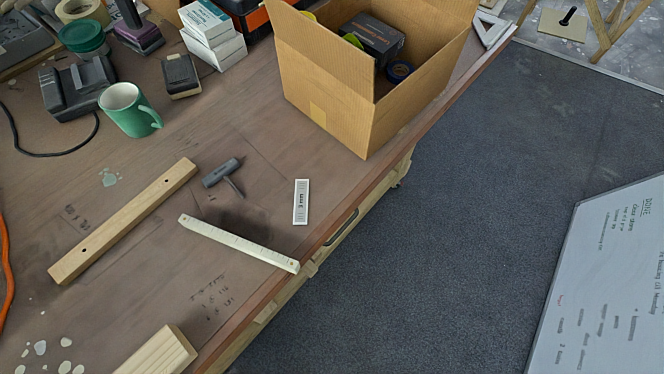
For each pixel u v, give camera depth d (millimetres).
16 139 692
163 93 765
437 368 1311
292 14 502
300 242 586
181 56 772
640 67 2164
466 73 798
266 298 551
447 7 634
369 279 1484
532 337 1367
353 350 1343
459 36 609
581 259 1399
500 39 861
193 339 508
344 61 491
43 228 599
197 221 570
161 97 759
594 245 1381
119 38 828
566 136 1885
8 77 784
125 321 521
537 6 2493
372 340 1361
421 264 1518
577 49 2251
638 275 1118
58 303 535
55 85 706
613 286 1179
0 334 509
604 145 1854
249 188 640
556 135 1889
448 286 1469
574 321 1236
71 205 622
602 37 2030
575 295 1308
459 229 1604
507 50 2250
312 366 1314
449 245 1563
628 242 1237
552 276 1491
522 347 1348
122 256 573
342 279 1484
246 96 760
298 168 663
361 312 1415
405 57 797
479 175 1756
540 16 2432
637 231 1232
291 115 732
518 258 1532
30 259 570
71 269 542
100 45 786
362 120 577
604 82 2099
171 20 884
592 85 2086
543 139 1875
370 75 467
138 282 551
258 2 778
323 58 533
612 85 2086
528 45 2270
